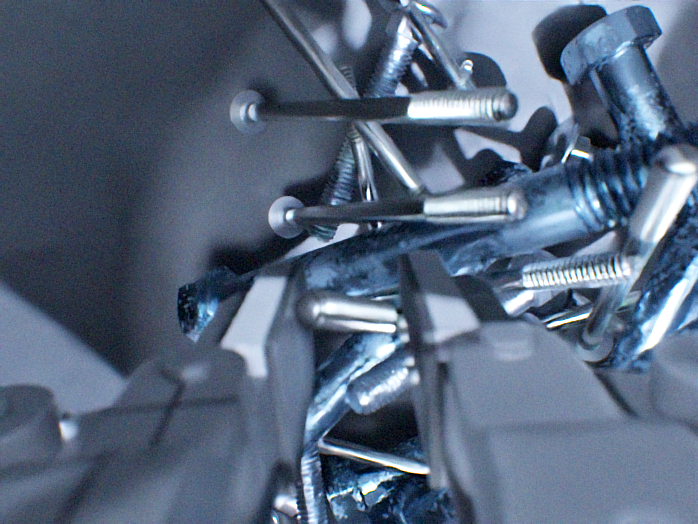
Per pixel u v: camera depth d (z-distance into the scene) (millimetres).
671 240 136
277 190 185
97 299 163
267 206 186
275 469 65
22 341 133
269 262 189
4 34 97
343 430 195
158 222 183
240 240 188
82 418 58
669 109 150
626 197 98
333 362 156
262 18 163
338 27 176
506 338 53
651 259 181
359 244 131
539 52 175
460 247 116
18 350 132
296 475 70
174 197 183
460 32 175
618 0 169
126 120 146
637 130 152
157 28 131
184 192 184
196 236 189
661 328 132
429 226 119
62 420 55
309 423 151
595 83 160
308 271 139
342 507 170
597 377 57
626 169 97
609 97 156
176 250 188
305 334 92
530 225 107
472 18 175
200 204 187
